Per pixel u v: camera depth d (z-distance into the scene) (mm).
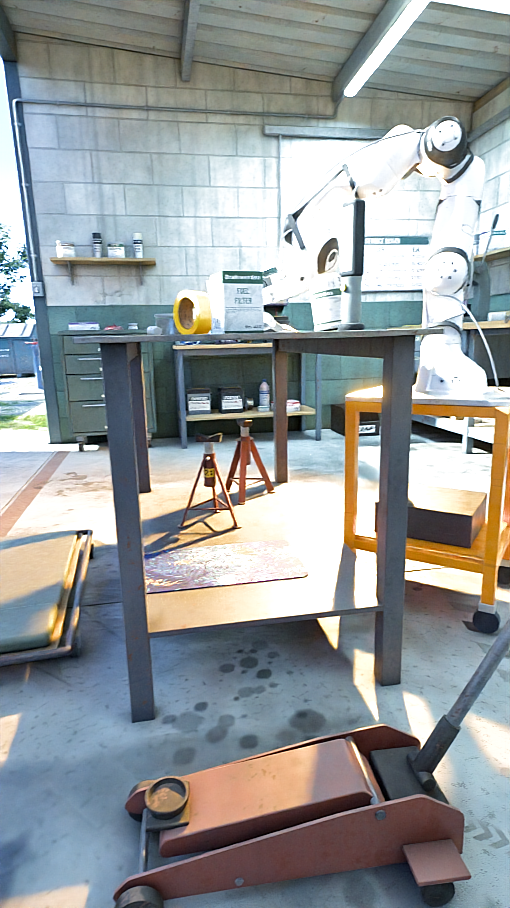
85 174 4085
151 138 4112
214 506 1902
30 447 4358
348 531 1647
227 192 4293
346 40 3696
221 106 4152
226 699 1246
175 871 773
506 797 973
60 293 4235
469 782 1006
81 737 1142
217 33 3691
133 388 2098
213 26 3658
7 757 1095
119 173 4125
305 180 4380
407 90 4360
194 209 4276
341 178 1489
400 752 942
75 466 3644
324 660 1385
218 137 4194
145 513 1933
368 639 1476
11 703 1256
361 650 1426
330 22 3508
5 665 1290
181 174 4204
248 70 4133
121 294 4316
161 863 867
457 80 4210
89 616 1639
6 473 3495
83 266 4222
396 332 1048
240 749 1095
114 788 1011
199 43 3847
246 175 4290
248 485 2051
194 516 1885
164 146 4140
